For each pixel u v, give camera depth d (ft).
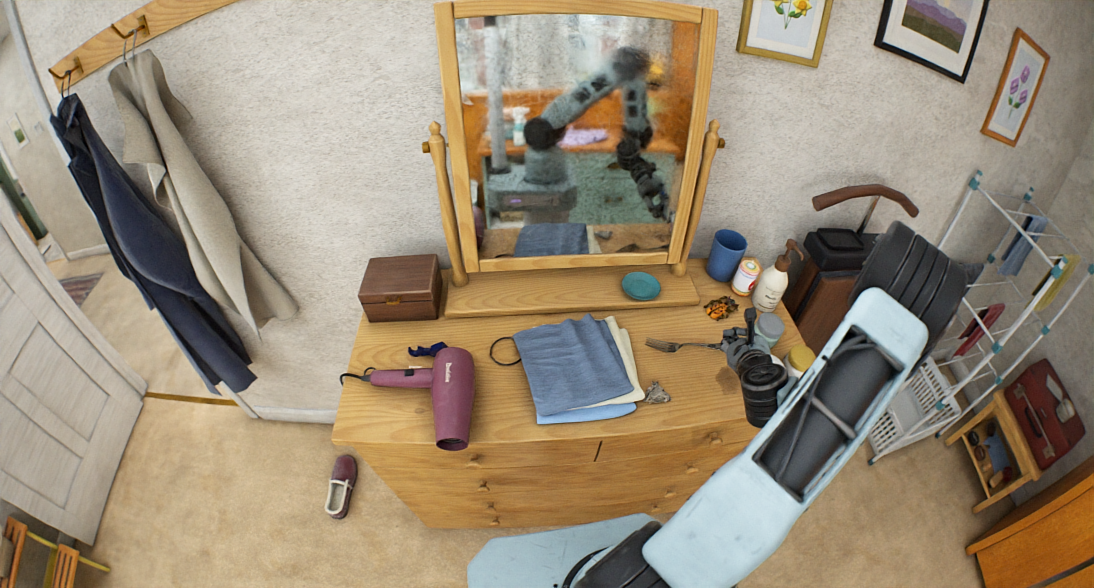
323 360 4.370
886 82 2.111
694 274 3.199
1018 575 1.731
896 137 2.435
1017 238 2.417
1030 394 2.593
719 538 0.902
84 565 3.166
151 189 2.631
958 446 4.033
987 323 2.850
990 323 2.874
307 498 4.577
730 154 2.710
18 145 5.802
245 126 2.400
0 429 2.352
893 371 0.858
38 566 2.472
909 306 0.791
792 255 3.428
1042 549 1.507
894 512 3.687
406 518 4.459
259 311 3.601
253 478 4.712
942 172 2.605
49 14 1.292
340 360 4.369
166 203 2.519
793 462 0.900
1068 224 2.302
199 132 2.364
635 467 2.894
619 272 3.141
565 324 2.798
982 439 3.600
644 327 2.841
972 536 2.945
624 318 2.909
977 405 4.296
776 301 2.768
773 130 2.541
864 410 0.861
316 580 3.818
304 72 2.195
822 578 3.378
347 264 3.379
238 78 2.141
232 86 2.172
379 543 4.218
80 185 1.936
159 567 3.536
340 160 2.685
